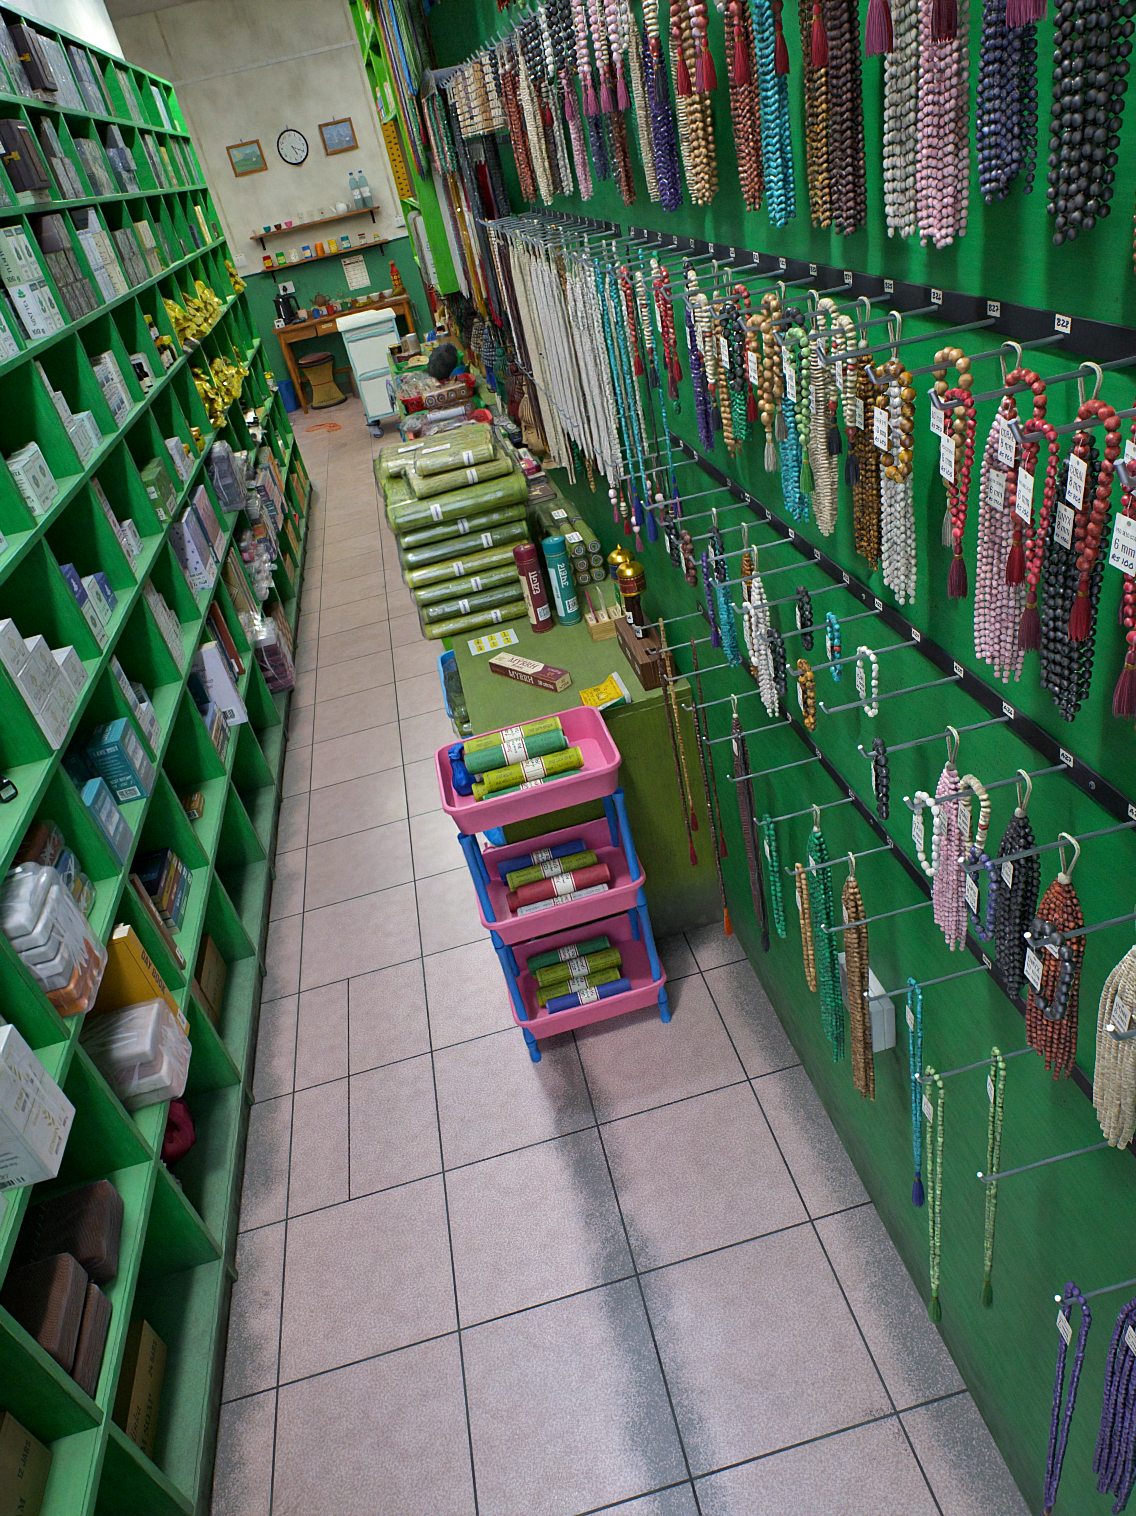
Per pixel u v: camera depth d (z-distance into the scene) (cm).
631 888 207.3
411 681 407.7
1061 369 66.9
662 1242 187.5
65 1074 155.6
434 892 289.4
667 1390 166.0
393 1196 207.6
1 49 271.4
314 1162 218.8
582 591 272.9
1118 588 67.3
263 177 852.9
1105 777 74.9
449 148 276.6
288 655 404.4
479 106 211.7
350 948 276.2
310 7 801.0
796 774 156.6
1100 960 82.8
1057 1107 98.3
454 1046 238.6
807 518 110.8
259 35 803.9
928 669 99.6
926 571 94.2
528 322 219.9
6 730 178.0
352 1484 163.8
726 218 120.0
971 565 85.7
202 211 554.2
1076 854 71.3
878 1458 152.1
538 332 213.7
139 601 259.2
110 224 364.4
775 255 108.0
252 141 836.0
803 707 102.5
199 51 801.7
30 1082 137.2
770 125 90.0
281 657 398.7
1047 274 65.6
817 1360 165.2
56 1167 137.7
